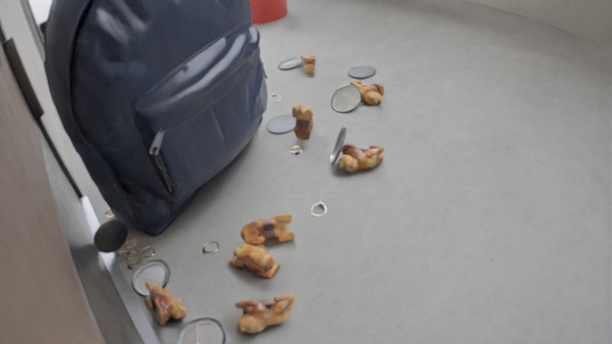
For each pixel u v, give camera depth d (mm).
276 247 485
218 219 539
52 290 193
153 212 501
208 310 426
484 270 401
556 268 375
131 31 374
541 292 358
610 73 672
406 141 601
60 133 864
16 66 448
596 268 355
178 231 533
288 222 488
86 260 361
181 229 535
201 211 557
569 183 466
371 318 388
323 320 396
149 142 438
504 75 713
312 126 635
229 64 465
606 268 350
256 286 444
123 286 466
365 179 552
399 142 602
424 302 389
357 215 503
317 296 421
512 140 559
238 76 491
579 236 397
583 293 338
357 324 385
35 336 128
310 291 427
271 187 572
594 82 651
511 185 489
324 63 859
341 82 778
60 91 388
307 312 407
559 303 341
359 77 774
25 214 223
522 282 375
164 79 418
